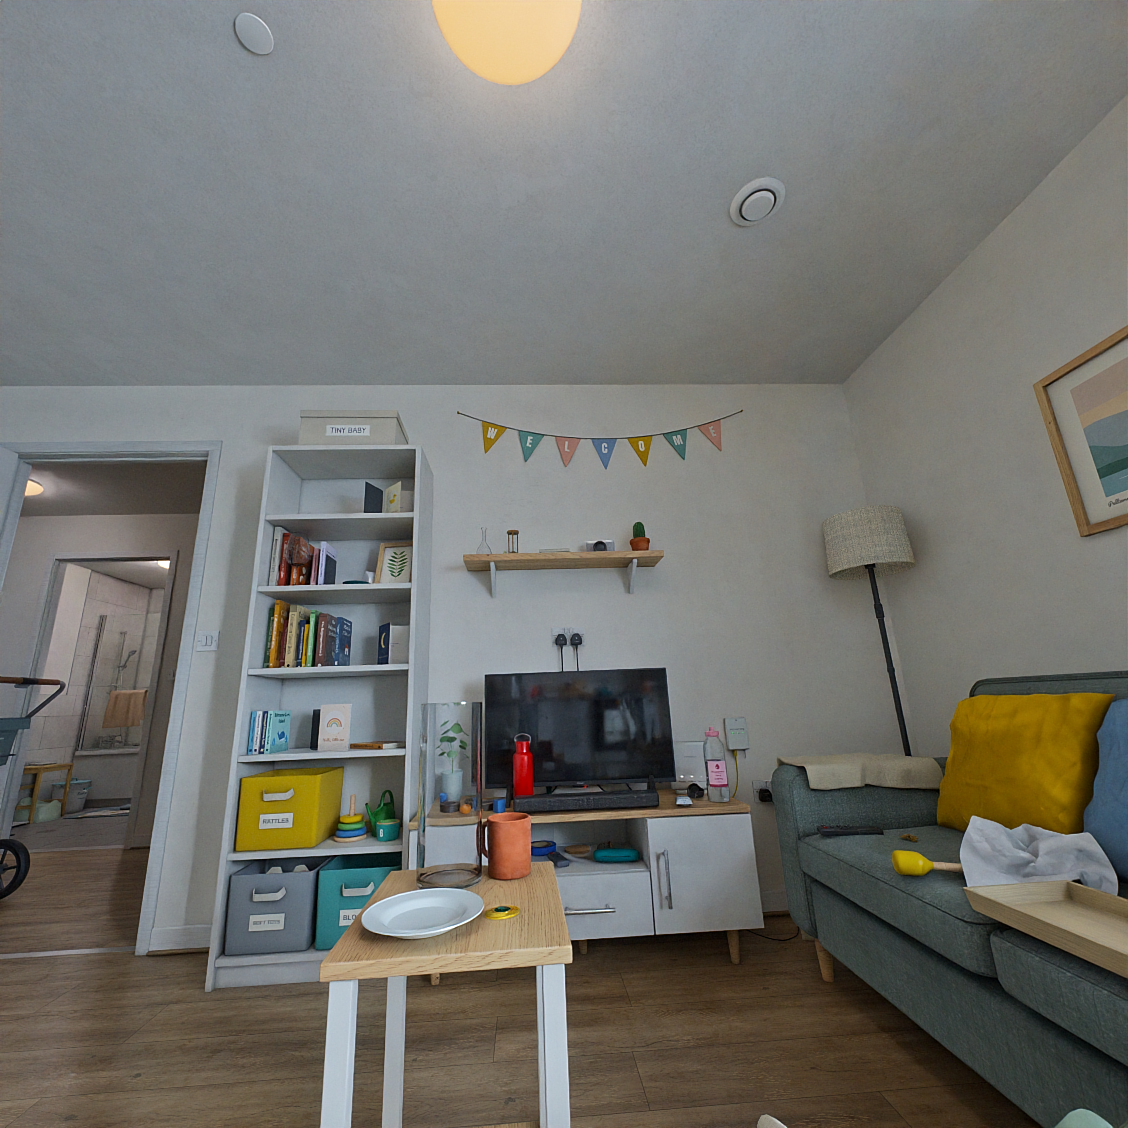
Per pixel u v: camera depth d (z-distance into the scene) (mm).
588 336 2286
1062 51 1322
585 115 1425
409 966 635
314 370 2442
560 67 1315
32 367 2348
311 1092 1179
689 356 2445
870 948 1272
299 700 2137
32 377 2415
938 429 2093
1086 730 1234
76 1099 1185
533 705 2025
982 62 1339
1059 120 1484
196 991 1632
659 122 1449
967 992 991
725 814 1738
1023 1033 880
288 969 1668
